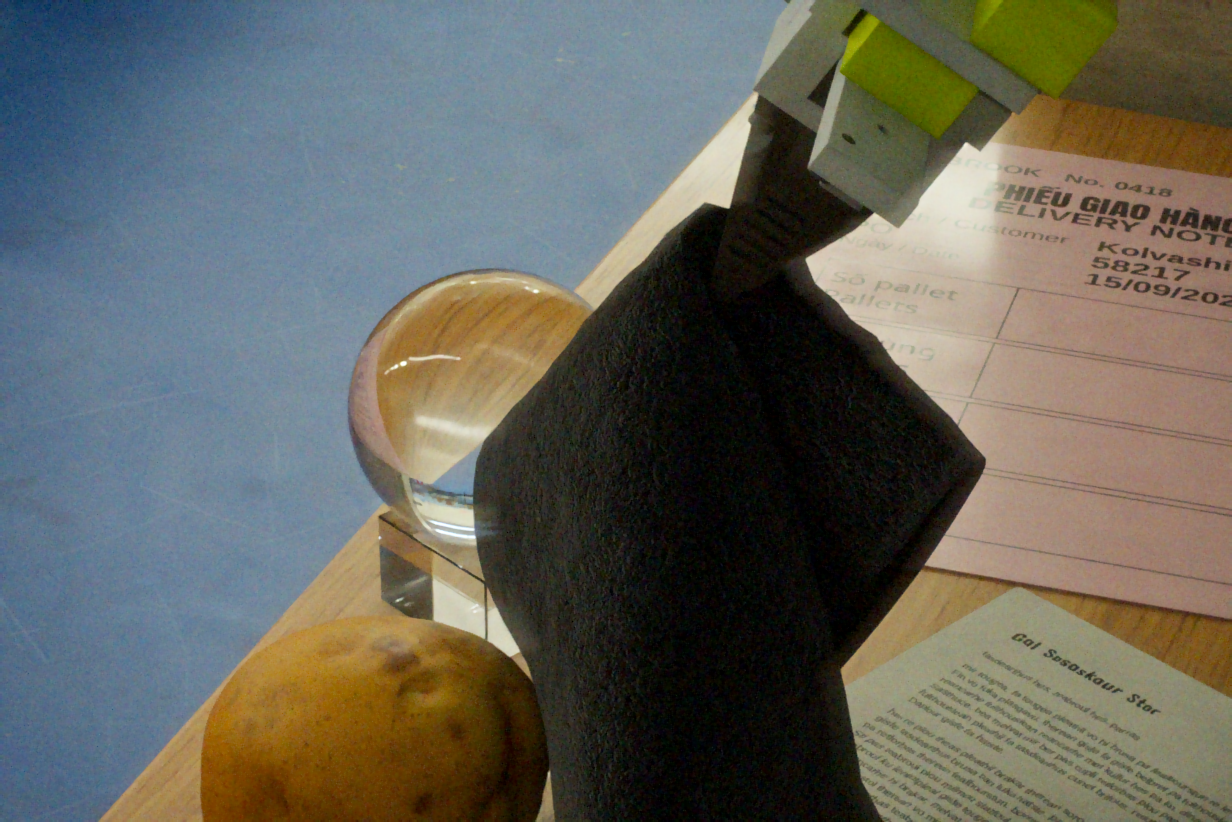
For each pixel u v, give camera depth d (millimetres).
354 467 2327
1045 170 1107
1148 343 992
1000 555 879
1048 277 1032
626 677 643
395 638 719
